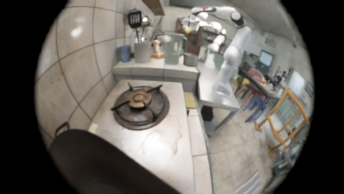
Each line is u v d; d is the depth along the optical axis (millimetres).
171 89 390
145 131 213
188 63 481
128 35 499
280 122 966
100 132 167
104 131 175
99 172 52
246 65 3605
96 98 293
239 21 271
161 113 273
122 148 156
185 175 126
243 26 285
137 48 400
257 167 379
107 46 309
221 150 762
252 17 1260
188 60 468
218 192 303
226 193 255
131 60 512
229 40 1940
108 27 249
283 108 986
